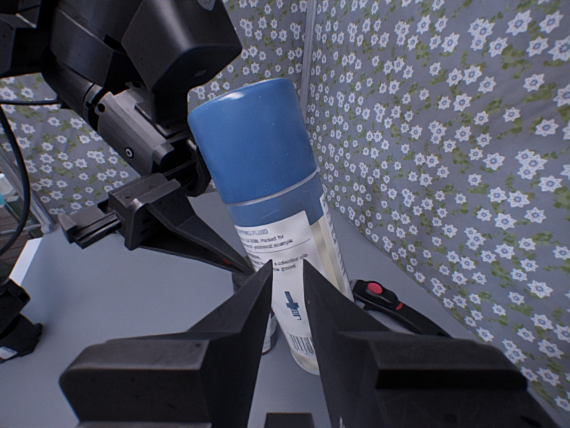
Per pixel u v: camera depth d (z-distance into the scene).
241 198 0.124
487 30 0.330
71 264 0.548
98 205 0.133
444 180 0.434
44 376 0.370
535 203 0.328
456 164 0.409
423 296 0.519
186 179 0.172
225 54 0.127
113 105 0.152
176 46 0.103
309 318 0.104
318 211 0.137
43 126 0.534
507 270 0.378
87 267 0.543
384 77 0.495
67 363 0.386
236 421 0.068
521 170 0.333
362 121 0.579
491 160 0.362
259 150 0.113
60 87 0.157
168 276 0.533
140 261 0.564
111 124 0.154
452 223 0.440
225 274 0.544
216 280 0.530
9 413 0.333
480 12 0.332
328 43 0.620
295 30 0.653
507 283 0.382
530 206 0.334
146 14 0.101
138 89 0.159
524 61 0.305
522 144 0.326
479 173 0.381
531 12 0.289
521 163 0.332
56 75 0.154
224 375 0.057
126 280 0.520
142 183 0.131
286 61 0.688
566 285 0.319
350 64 0.570
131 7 0.132
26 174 0.244
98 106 0.154
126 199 0.122
